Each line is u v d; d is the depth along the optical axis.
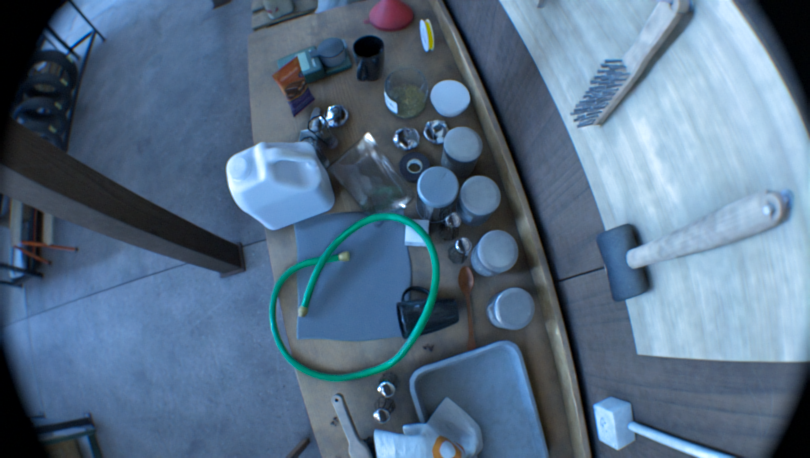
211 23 2.107
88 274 1.742
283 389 1.640
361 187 0.933
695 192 0.319
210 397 1.621
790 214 0.187
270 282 1.744
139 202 0.960
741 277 0.265
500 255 0.787
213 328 1.695
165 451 1.541
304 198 0.779
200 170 1.866
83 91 2.047
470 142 0.839
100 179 0.762
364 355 0.852
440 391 0.831
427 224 0.860
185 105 1.960
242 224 1.802
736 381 0.290
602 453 0.699
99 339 1.661
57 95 1.844
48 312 1.681
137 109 1.972
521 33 0.608
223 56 2.031
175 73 2.020
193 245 1.292
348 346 0.856
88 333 1.666
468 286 0.880
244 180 0.674
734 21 0.182
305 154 0.721
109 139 1.932
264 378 1.650
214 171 1.863
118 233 0.902
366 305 0.875
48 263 1.726
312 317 0.869
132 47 2.109
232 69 2.005
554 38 0.508
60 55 1.497
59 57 1.496
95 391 1.590
